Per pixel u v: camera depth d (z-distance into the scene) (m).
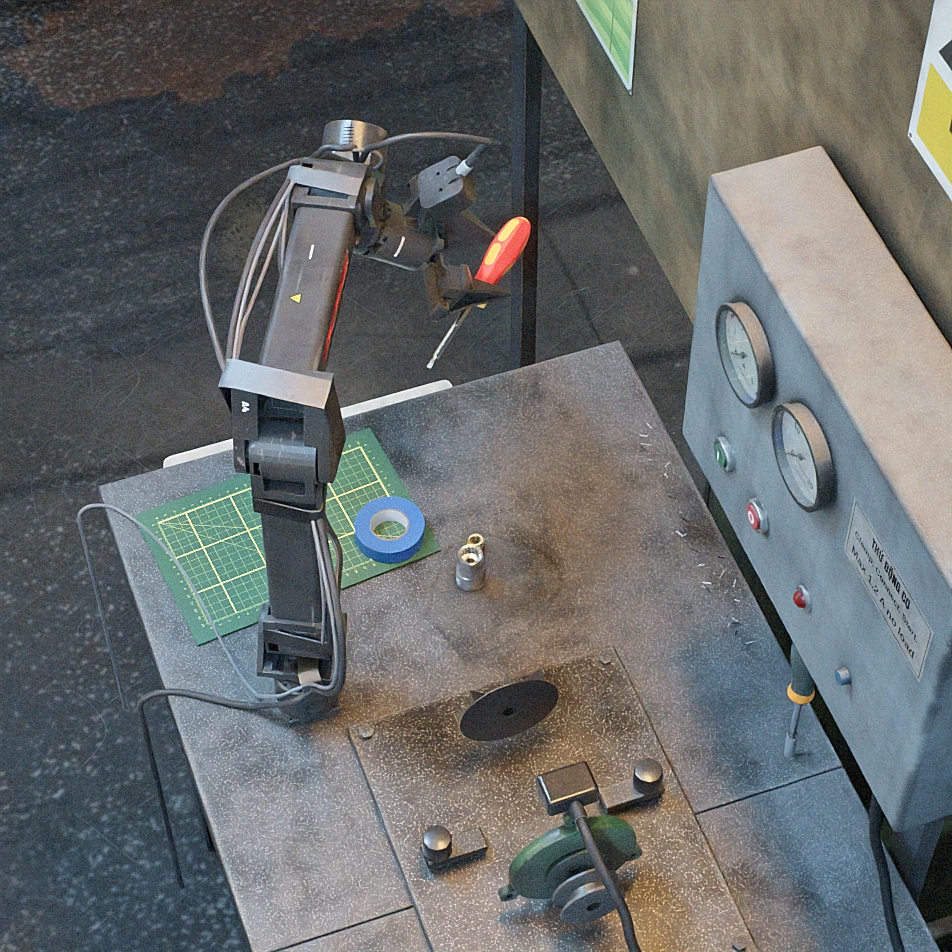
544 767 2.265
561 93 3.908
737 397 1.905
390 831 2.224
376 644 2.366
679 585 2.406
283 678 2.265
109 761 3.143
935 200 1.722
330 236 2.082
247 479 2.489
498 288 2.275
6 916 3.005
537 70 2.729
